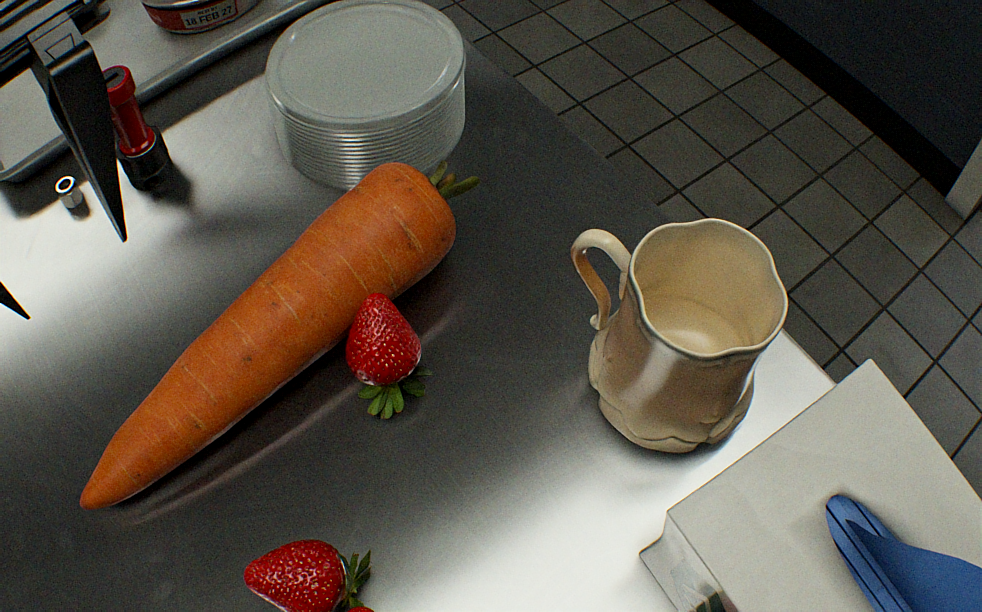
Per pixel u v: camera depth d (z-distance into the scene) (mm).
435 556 360
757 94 1774
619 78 1787
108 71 415
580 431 394
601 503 374
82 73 263
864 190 1626
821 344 1424
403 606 348
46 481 373
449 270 443
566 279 440
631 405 365
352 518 370
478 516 371
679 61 1826
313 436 391
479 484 379
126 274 442
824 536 293
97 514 365
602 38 1863
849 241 1551
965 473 1276
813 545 291
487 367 412
